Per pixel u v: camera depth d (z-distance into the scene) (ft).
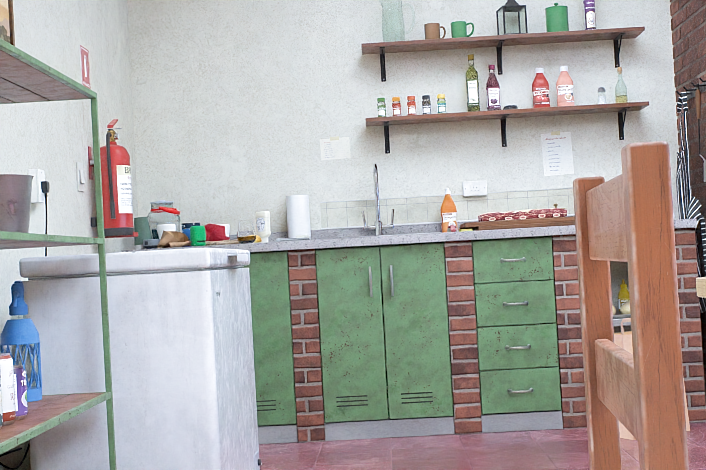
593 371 4.004
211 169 18.617
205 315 10.400
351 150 18.558
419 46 18.108
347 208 18.516
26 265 10.442
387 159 18.539
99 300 10.418
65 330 10.423
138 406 10.393
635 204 2.747
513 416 16.540
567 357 16.492
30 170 12.918
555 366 16.945
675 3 18.083
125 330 10.407
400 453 15.220
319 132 18.577
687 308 16.455
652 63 18.443
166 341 10.395
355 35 18.585
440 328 16.557
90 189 15.669
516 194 18.443
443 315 16.558
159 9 18.681
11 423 8.273
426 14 18.557
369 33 18.579
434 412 16.540
